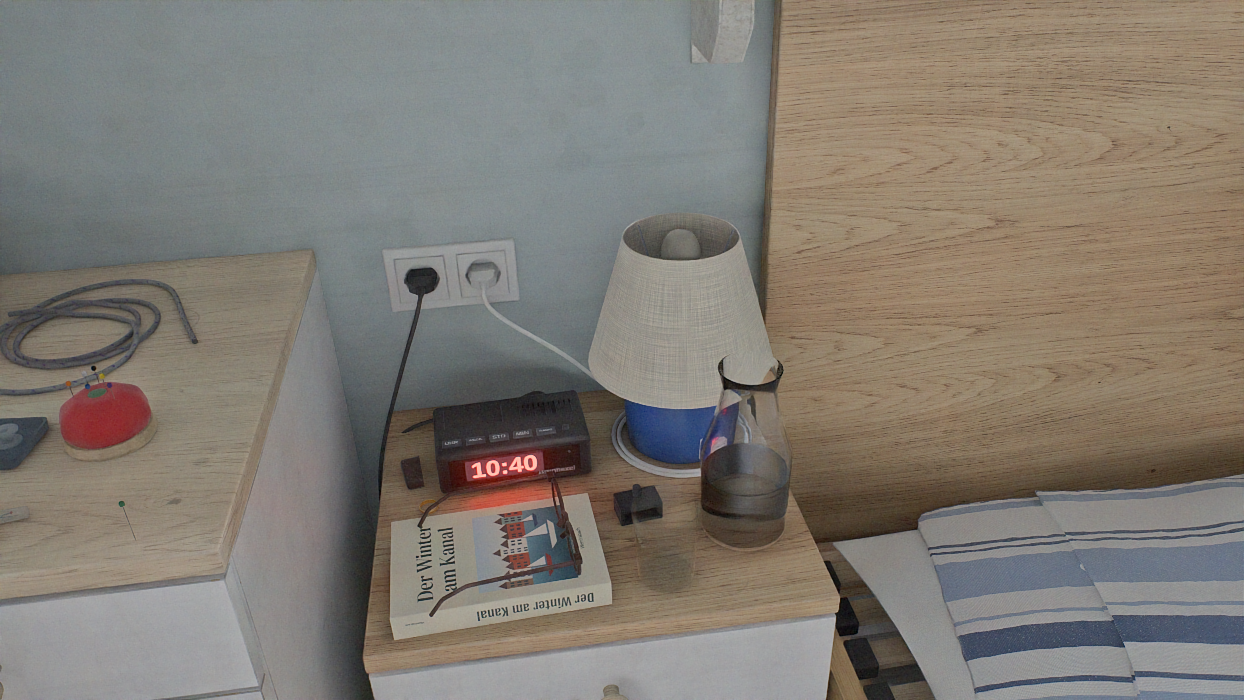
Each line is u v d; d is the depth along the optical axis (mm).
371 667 877
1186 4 1048
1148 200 1169
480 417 1093
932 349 1237
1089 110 1097
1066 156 1123
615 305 1018
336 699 978
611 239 1138
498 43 1005
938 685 1030
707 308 979
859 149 1081
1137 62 1075
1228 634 1017
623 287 1004
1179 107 1111
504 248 1116
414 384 1201
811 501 1342
